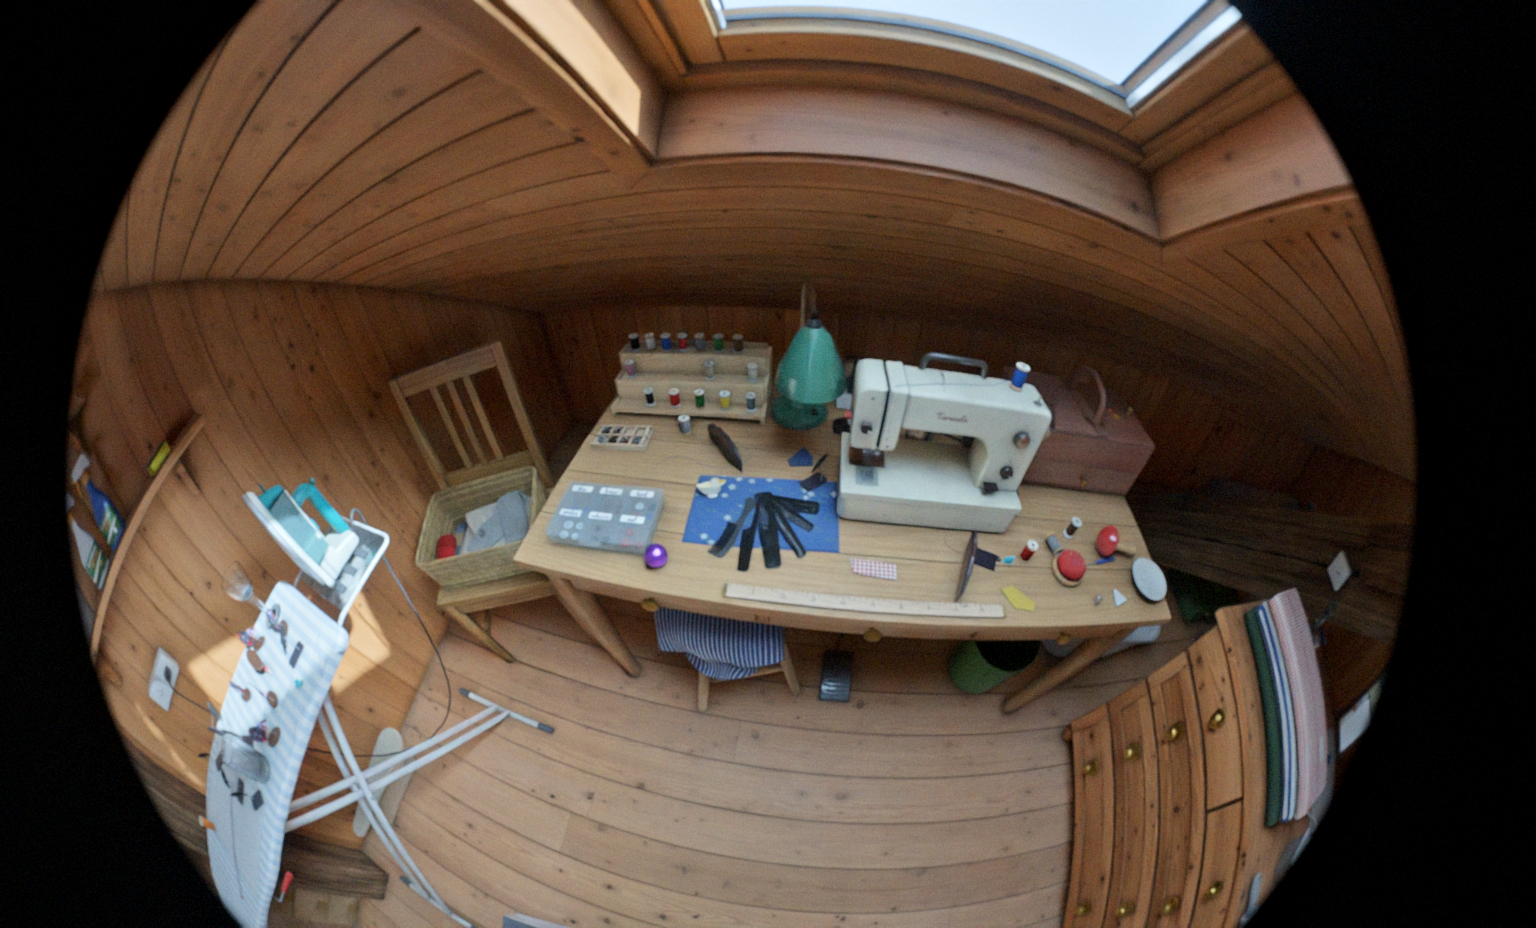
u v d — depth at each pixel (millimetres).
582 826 907
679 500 854
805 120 414
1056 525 746
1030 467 799
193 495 357
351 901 382
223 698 335
